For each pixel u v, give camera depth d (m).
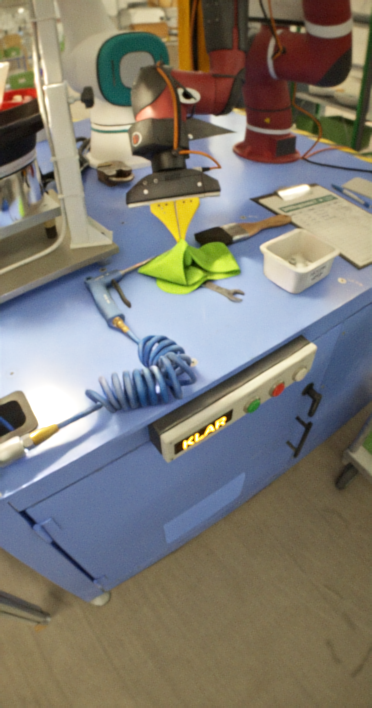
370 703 0.764
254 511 1.202
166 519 0.802
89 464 0.490
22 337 0.578
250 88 0.903
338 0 0.535
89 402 0.496
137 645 0.933
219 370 0.525
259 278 0.656
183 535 0.967
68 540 0.601
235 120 1.358
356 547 1.092
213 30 0.553
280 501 1.220
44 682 0.846
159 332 0.575
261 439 0.819
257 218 0.798
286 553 1.102
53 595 1.027
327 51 0.663
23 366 0.539
